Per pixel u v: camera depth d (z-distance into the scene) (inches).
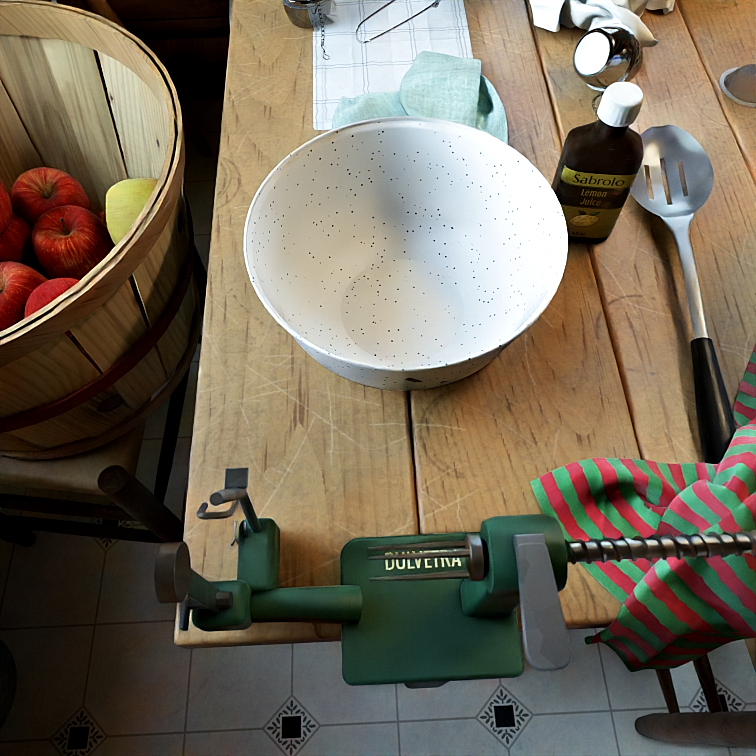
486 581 10.96
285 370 18.18
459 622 14.63
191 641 14.93
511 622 14.61
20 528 43.65
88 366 23.28
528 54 24.27
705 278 19.31
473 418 17.36
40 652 42.41
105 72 27.68
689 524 15.03
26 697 41.18
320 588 14.42
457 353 17.80
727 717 28.68
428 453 16.92
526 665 41.37
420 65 23.58
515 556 10.20
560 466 16.67
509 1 25.81
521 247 17.83
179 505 46.84
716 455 16.17
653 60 23.95
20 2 26.71
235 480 13.03
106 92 58.52
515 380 17.87
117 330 23.32
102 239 26.22
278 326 18.87
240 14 25.82
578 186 17.90
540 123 22.54
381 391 17.80
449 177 18.65
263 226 16.75
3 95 29.44
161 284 24.49
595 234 19.48
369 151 18.24
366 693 40.83
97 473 29.38
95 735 40.09
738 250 19.77
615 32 21.32
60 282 23.56
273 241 17.33
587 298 19.08
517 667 14.17
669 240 20.01
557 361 18.11
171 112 23.19
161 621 43.14
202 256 57.46
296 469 16.80
